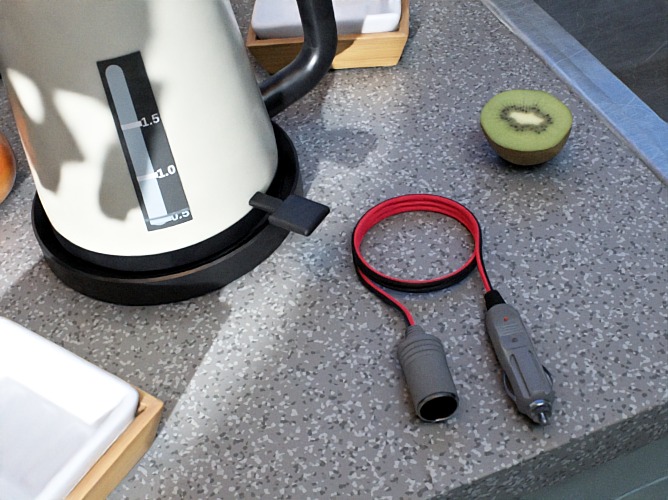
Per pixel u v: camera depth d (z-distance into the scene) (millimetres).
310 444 467
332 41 580
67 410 470
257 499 447
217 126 507
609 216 560
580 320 505
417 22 744
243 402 491
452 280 527
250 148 536
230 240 550
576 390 472
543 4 871
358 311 528
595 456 473
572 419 460
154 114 478
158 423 461
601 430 455
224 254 547
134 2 442
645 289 515
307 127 658
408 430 466
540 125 576
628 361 481
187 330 532
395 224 576
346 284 544
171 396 499
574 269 532
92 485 421
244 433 476
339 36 674
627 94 642
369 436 466
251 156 539
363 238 570
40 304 560
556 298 518
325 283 547
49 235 578
